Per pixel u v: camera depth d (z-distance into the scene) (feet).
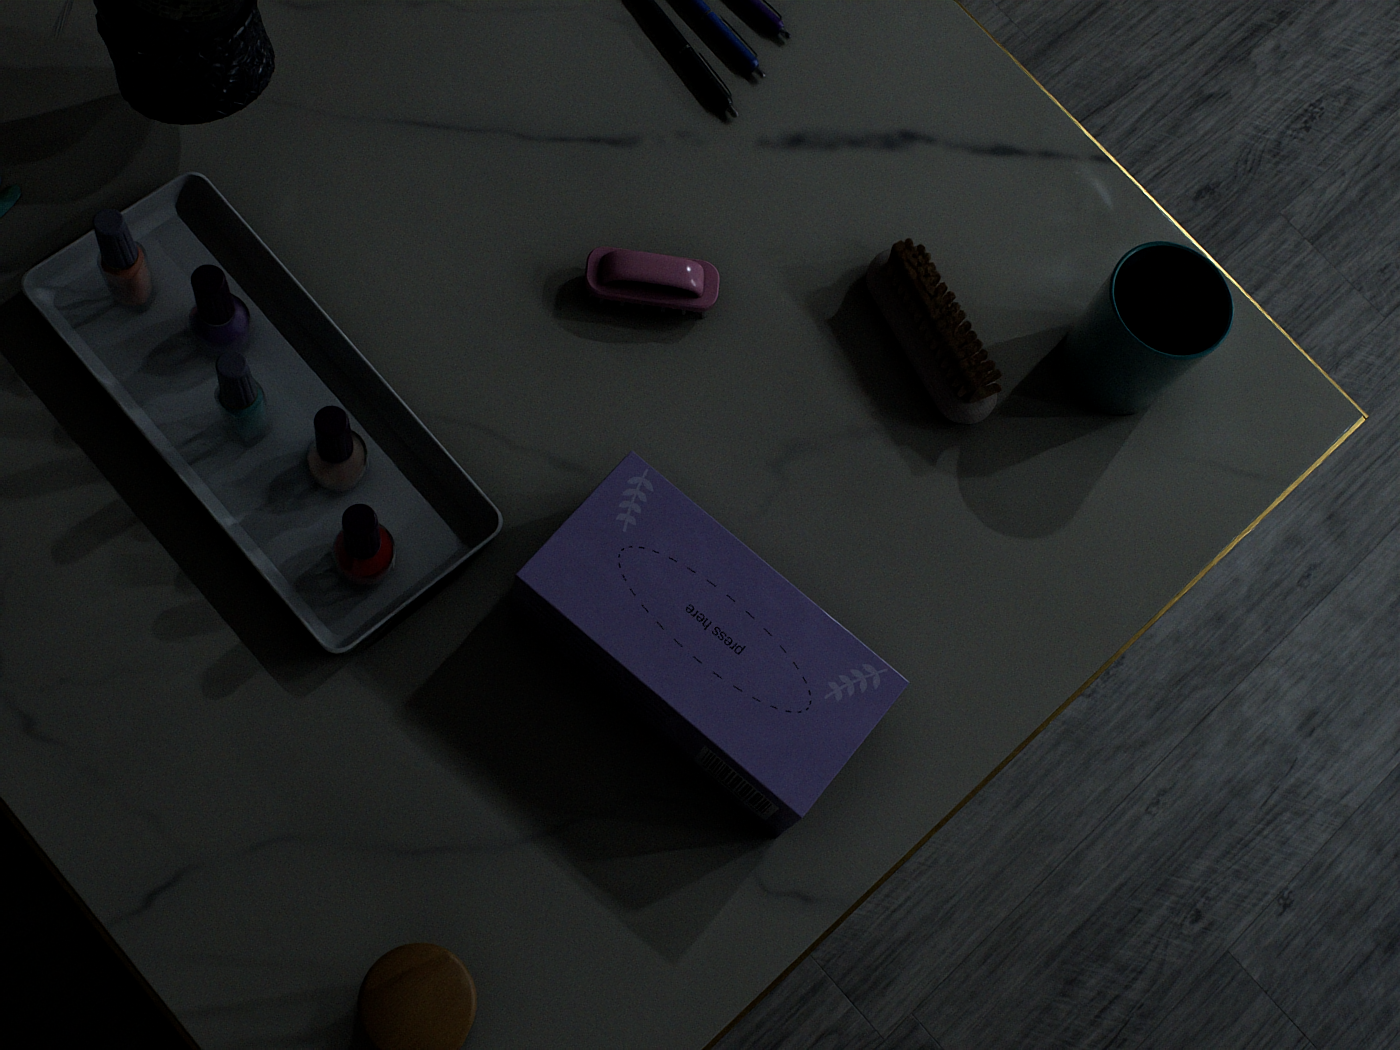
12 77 3.367
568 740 3.113
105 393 3.186
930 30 3.765
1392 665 6.305
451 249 3.400
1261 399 3.591
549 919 3.003
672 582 3.001
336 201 3.393
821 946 5.624
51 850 2.906
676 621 2.979
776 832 3.080
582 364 3.364
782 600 3.024
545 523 3.243
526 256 3.422
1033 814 5.892
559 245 3.442
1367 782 6.134
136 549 3.099
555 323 3.383
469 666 3.128
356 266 3.354
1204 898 5.892
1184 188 6.856
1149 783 5.998
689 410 3.369
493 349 3.343
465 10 3.587
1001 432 3.465
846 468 3.383
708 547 3.034
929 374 3.407
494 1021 2.932
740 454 3.355
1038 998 5.684
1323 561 6.401
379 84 3.496
